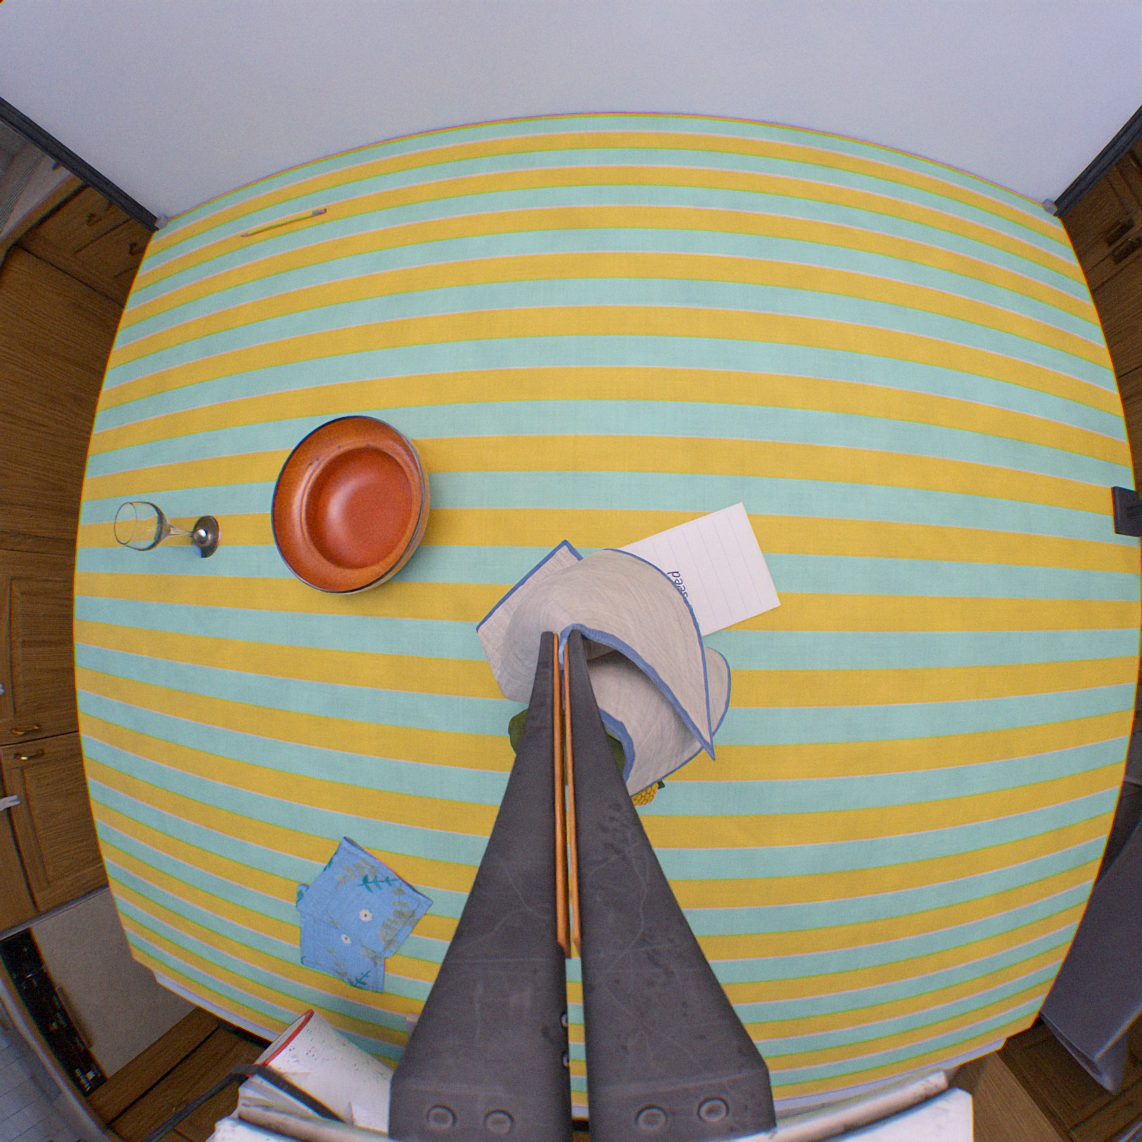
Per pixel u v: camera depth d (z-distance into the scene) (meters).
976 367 0.463
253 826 0.524
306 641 0.523
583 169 0.516
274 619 0.528
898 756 0.460
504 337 0.514
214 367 0.553
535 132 0.525
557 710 0.128
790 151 0.493
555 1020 0.069
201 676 0.537
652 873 0.090
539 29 0.372
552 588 0.220
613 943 0.079
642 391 0.499
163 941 0.539
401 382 0.523
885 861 0.455
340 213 0.546
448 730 0.504
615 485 0.498
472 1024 0.067
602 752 0.115
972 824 0.445
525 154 0.524
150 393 0.566
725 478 0.488
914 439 0.470
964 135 0.398
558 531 0.501
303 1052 0.316
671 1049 0.061
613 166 0.513
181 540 0.547
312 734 0.519
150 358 0.570
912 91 0.362
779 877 0.467
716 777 0.478
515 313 0.515
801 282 0.487
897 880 0.452
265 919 0.519
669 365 0.497
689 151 0.505
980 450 0.461
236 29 0.268
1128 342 0.702
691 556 0.481
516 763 0.115
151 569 0.551
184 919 0.534
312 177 0.557
